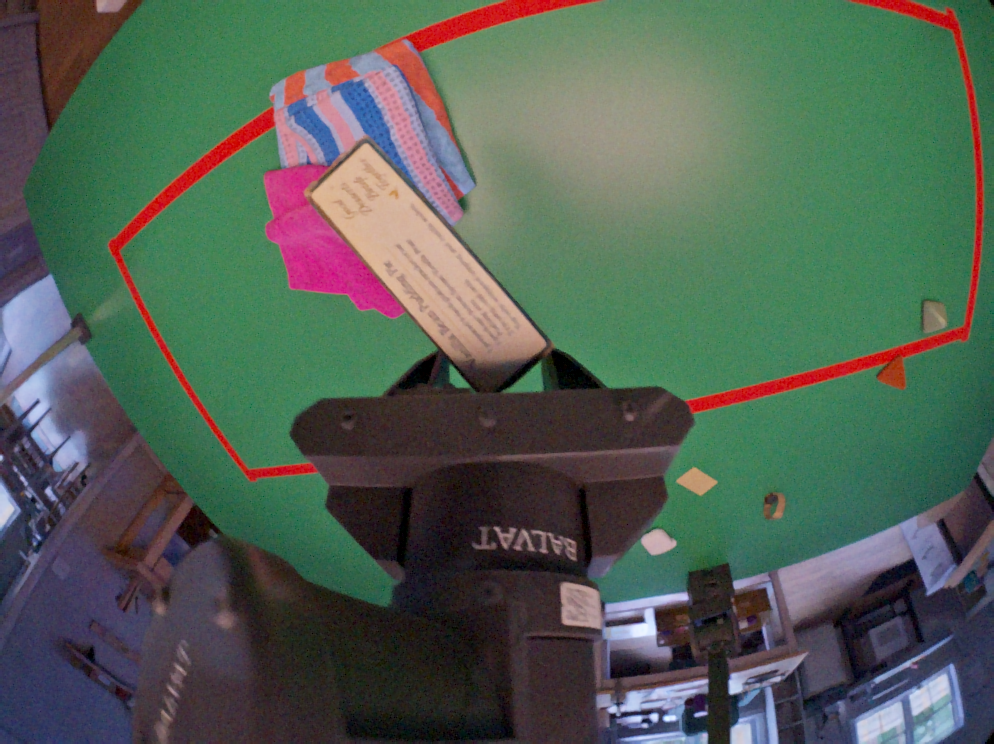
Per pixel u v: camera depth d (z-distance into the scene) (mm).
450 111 344
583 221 388
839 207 322
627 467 124
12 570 2508
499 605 73
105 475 1873
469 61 315
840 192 313
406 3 284
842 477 523
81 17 731
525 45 301
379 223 145
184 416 640
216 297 489
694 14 254
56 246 469
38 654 872
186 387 595
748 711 2632
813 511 573
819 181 314
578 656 87
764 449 510
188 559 55
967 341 348
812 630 2738
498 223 400
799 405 463
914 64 192
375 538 120
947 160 237
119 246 458
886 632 2141
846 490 539
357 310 474
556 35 291
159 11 262
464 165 362
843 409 455
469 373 151
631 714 2811
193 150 376
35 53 735
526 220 395
